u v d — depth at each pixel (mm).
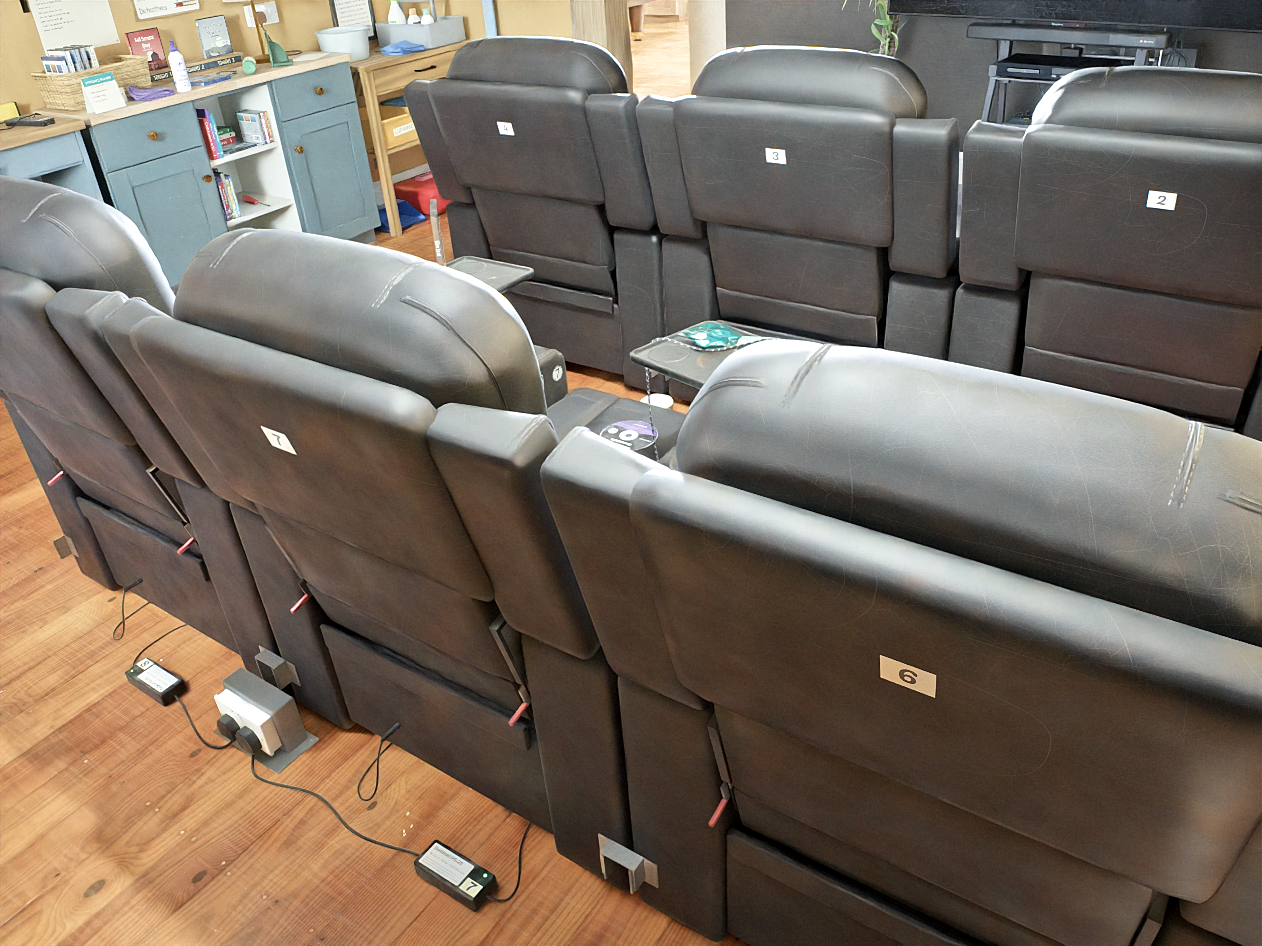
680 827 1366
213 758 1891
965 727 836
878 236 2287
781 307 2619
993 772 862
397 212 4566
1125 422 746
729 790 1307
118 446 1736
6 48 3352
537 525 1080
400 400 1069
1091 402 769
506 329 1137
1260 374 2111
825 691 926
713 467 893
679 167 2496
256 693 1872
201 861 1686
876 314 2465
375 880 1637
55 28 3467
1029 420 767
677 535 880
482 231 3123
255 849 1703
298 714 1880
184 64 3512
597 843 1528
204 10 3924
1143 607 709
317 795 1792
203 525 1805
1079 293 2104
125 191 3458
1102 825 824
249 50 4141
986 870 1012
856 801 1067
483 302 1128
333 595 1617
